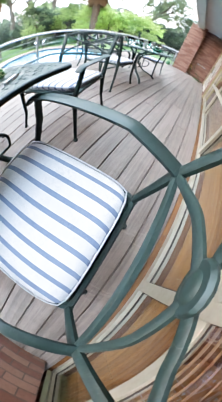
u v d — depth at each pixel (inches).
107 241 17.69
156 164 42.73
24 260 13.70
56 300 13.20
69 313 12.40
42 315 25.65
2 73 9.37
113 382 8.44
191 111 61.23
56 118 43.36
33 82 10.01
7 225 14.47
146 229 36.30
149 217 37.34
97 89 52.77
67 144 40.46
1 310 23.27
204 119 58.48
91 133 42.80
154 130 47.72
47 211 15.78
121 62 38.40
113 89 54.46
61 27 98.53
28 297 26.72
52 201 16.18
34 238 14.67
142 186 39.66
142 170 41.20
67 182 17.06
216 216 28.06
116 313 28.78
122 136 44.16
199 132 54.50
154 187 14.44
